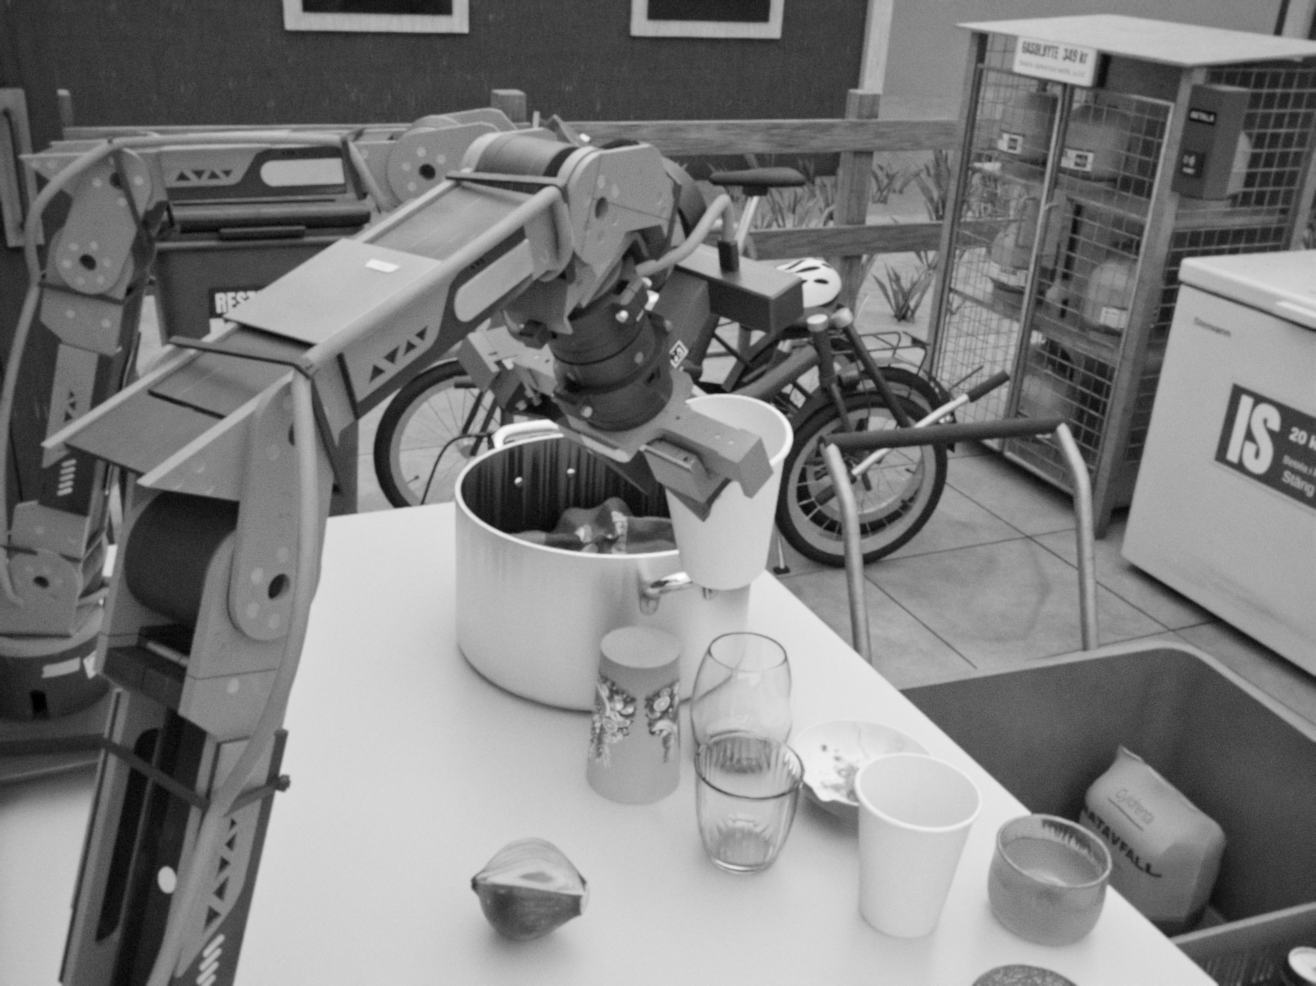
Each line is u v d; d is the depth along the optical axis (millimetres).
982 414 4342
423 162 891
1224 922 1837
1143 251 3416
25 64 1852
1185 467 3277
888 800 980
